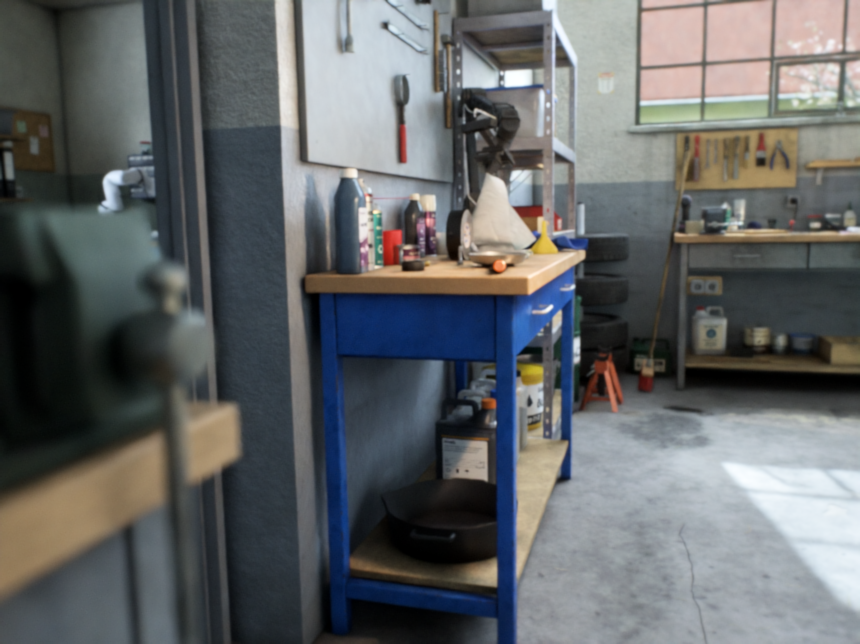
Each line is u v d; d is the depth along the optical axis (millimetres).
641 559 2236
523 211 3603
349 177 1705
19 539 345
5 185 4787
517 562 1884
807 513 2553
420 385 2654
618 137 4806
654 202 4795
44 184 5474
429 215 2432
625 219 4858
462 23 2924
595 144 4852
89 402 372
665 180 4760
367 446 2170
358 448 2103
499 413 1661
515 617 1735
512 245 2289
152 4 1608
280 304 1681
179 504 400
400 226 2412
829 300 4580
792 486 2805
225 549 1774
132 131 5488
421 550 1891
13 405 383
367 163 2058
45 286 369
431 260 2223
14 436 385
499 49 3322
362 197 1717
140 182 4792
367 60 2042
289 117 1659
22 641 399
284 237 1656
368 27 2044
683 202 4426
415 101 2458
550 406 3023
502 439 1667
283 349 1694
